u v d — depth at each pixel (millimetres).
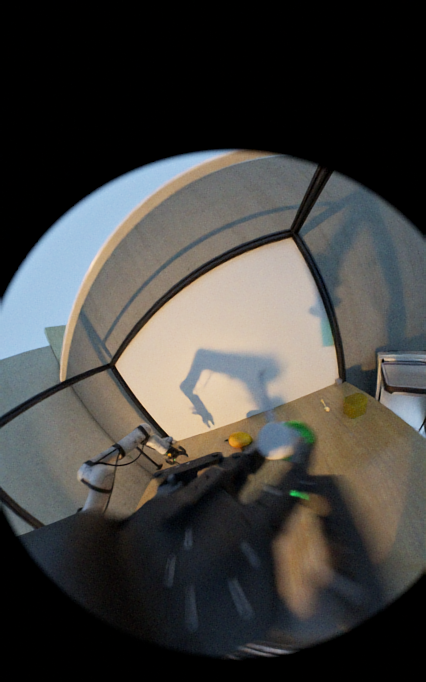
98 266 122
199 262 465
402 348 506
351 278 386
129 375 844
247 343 670
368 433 346
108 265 363
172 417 1030
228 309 576
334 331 526
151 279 502
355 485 252
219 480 58
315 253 358
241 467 79
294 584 111
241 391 836
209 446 869
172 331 656
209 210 234
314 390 771
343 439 408
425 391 191
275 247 347
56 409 735
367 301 435
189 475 78
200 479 58
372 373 701
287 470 56
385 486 178
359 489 233
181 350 720
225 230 336
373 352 614
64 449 726
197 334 662
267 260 400
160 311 586
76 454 867
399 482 150
